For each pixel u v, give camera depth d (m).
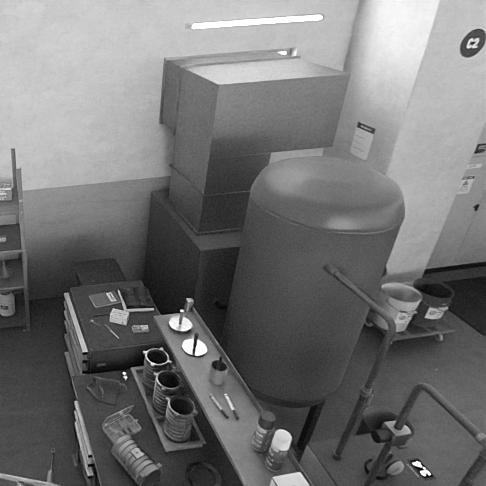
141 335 3.291
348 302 2.676
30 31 3.969
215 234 3.895
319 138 3.582
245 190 3.747
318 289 2.665
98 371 3.300
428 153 3.919
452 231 4.853
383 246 2.524
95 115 4.362
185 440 2.693
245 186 3.729
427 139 3.854
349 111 4.313
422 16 3.476
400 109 3.768
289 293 2.766
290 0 4.009
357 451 2.664
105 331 3.354
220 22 4.029
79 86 4.223
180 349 2.678
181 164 4.086
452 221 4.790
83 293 3.748
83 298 3.694
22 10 3.886
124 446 2.568
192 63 3.974
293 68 3.600
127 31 4.031
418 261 4.482
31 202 4.733
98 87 4.241
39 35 3.990
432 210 4.206
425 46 3.484
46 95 4.238
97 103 4.310
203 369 2.537
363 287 2.639
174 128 4.111
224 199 3.770
